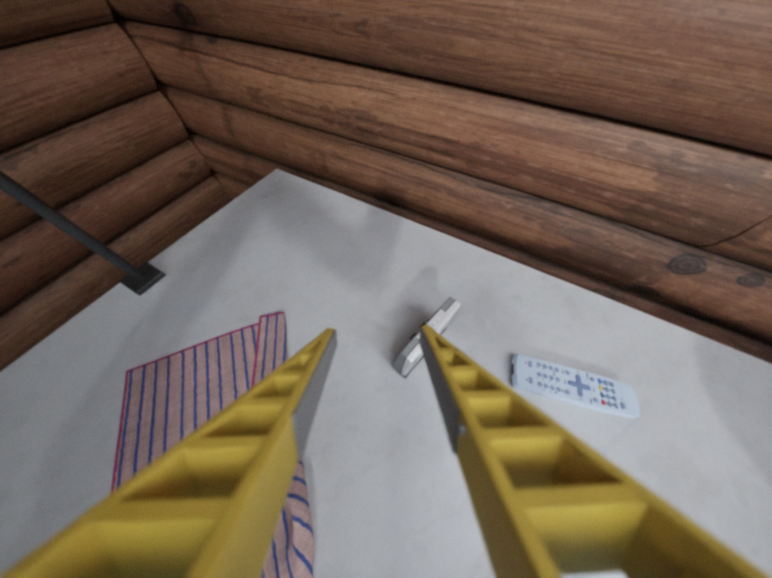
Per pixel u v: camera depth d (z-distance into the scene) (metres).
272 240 0.561
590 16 0.285
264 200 0.636
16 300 0.671
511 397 0.065
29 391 0.379
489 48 0.344
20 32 0.516
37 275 0.678
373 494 0.321
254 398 0.067
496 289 0.499
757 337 0.489
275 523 0.050
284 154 0.724
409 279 0.509
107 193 0.747
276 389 0.079
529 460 0.053
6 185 0.301
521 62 0.342
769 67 0.253
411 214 0.690
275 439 0.053
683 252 0.441
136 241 0.856
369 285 0.499
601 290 0.573
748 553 0.293
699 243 0.416
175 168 0.870
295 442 0.063
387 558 0.289
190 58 0.616
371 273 0.515
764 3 0.234
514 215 0.530
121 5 0.595
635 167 0.374
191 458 0.052
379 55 0.425
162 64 0.675
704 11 0.251
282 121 0.665
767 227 0.346
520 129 0.411
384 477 0.331
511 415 0.066
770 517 0.312
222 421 0.060
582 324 0.460
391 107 0.479
